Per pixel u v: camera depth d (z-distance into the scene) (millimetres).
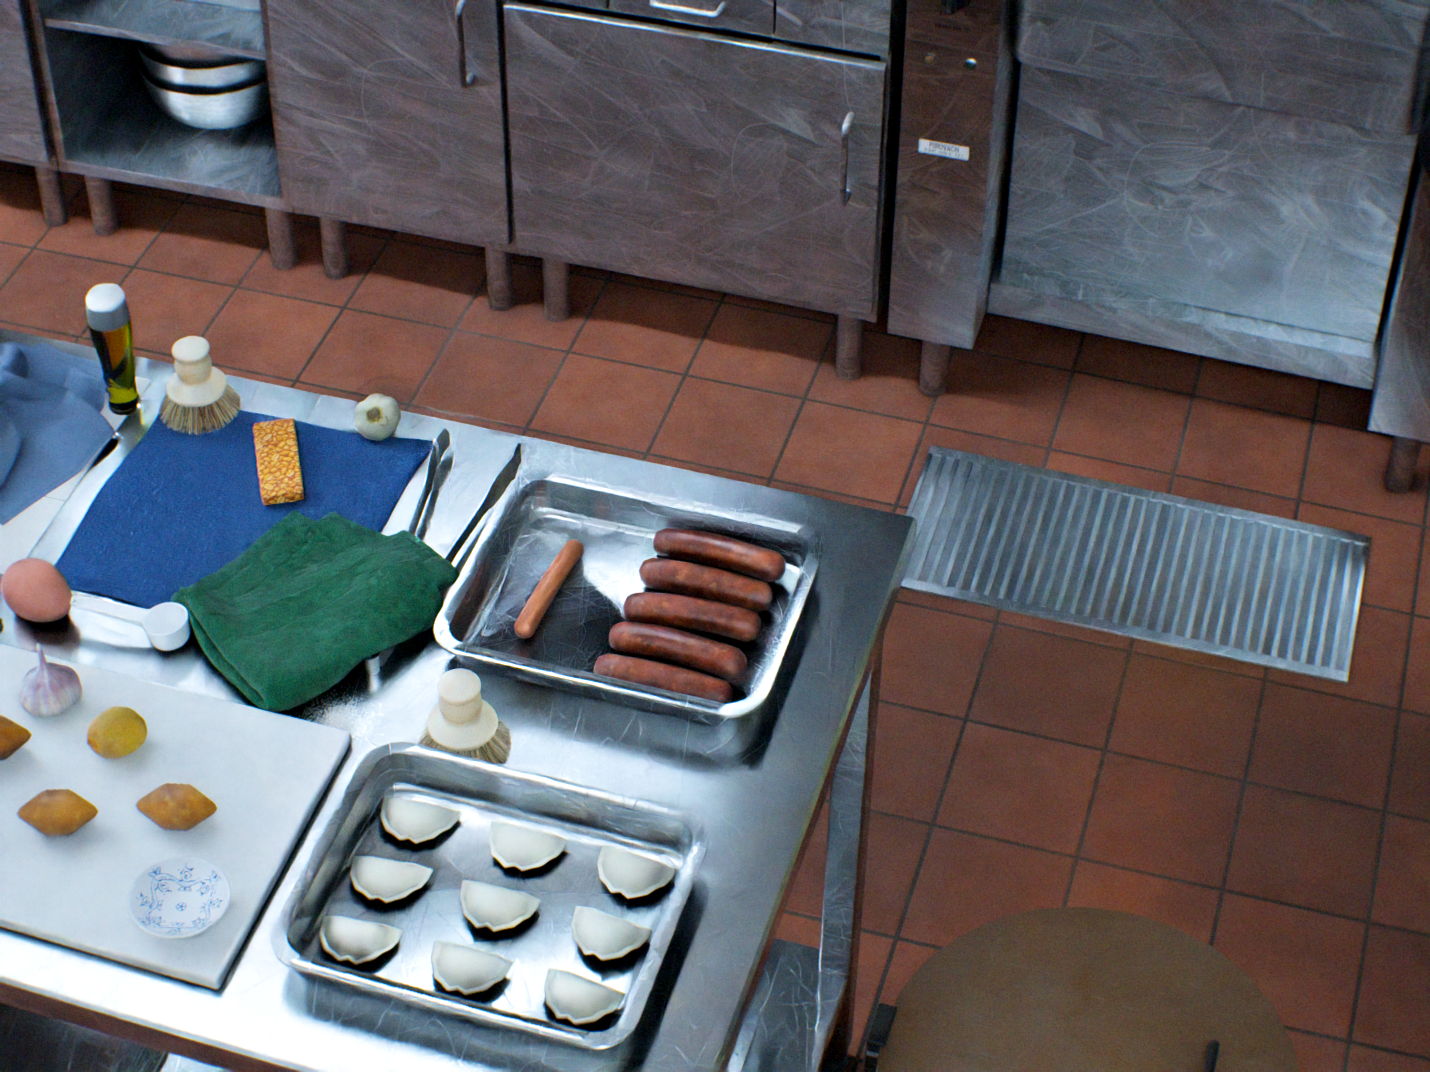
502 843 2184
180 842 2191
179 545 2487
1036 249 3896
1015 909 3271
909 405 4009
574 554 2451
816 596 2438
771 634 2398
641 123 3791
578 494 2499
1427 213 3471
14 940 2127
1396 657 3602
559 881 2179
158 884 2142
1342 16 3326
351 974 2057
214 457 2584
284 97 3964
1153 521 3806
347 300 4207
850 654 2381
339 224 4175
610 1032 2016
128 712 2250
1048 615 3659
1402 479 3843
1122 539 3777
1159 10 3410
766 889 2175
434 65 3834
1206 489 3866
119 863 2172
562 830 2221
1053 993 2438
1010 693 3553
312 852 2152
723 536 2454
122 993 2088
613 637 2366
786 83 3663
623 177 3870
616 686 2296
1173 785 3426
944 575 3721
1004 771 3446
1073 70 3517
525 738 2303
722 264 3925
